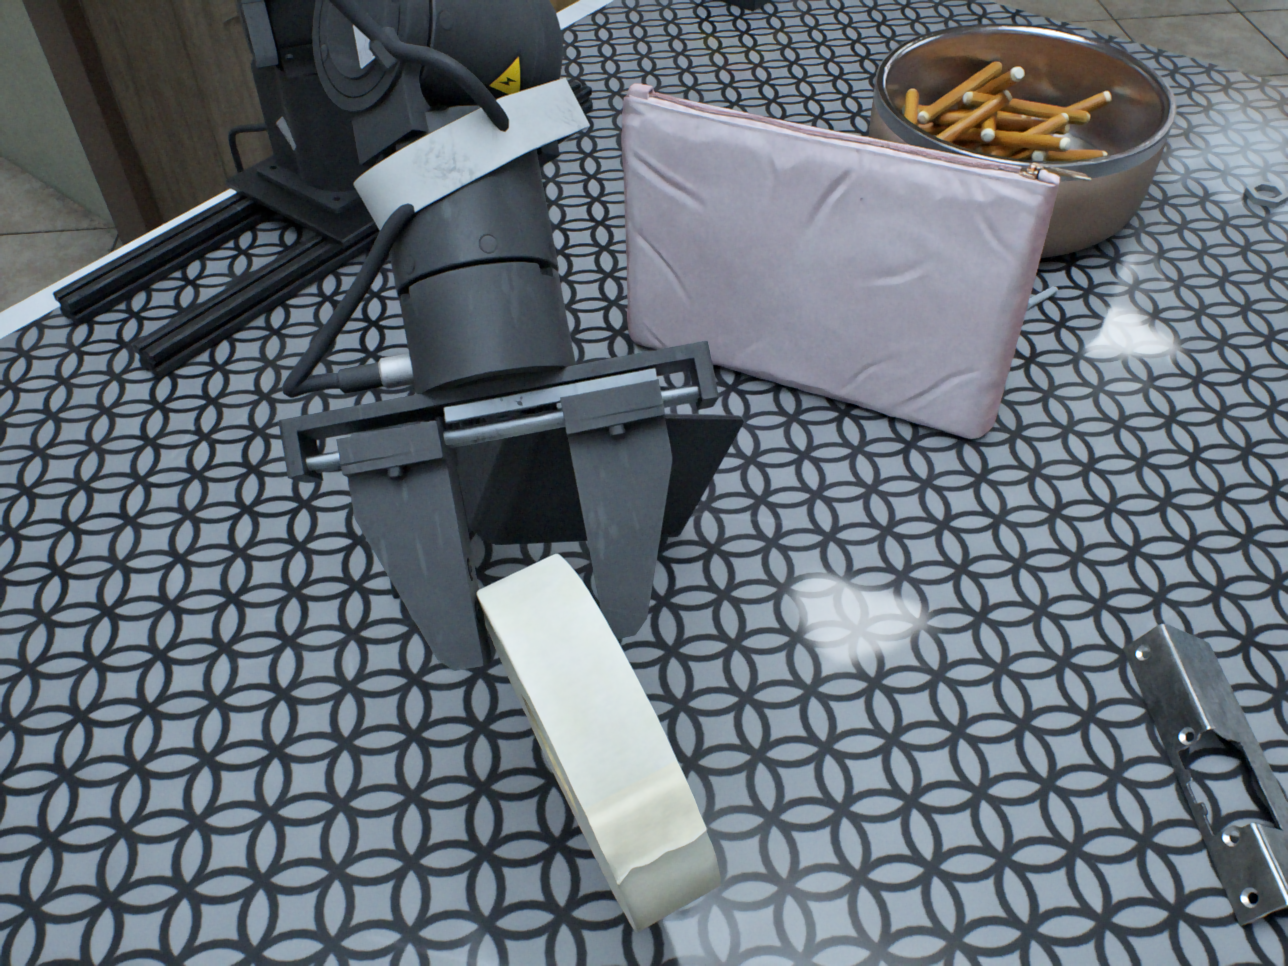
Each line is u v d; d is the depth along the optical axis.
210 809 0.523
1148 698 0.554
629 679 0.360
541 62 0.415
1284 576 0.609
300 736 0.548
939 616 0.593
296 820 0.518
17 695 0.566
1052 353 0.736
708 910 0.488
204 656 0.581
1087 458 0.671
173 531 0.640
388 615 0.598
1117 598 0.600
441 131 0.376
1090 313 0.764
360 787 0.529
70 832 0.516
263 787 0.530
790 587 0.607
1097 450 0.675
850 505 0.647
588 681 0.359
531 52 0.410
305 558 0.625
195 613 0.600
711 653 0.579
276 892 0.495
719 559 0.621
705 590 0.607
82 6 1.832
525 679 0.360
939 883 0.495
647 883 0.366
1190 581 0.607
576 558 0.623
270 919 0.487
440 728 0.550
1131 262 0.803
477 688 0.566
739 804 0.521
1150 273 0.794
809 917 0.485
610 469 0.392
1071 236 0.772
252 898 0.493
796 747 0.541
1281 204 0.851
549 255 0.397
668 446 0.394
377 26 0.374
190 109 1.785
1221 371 0.722
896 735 0.545
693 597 0.603
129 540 0.635
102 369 0.736
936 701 0.558
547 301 0.391
